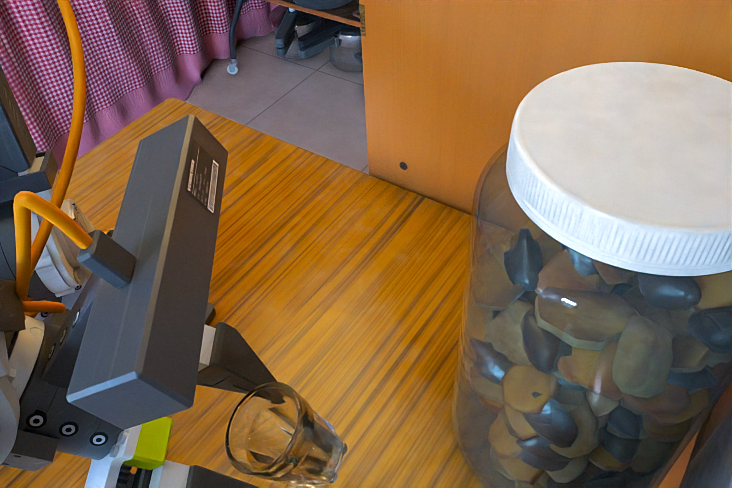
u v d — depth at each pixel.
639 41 0.432
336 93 2.166
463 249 0.595
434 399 0.487
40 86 1.753
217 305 0.562
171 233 0.220
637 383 0.292
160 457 0.299
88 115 1.899
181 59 2.168
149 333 0.192
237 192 0.668
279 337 0.534
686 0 0.400
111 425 0.297
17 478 0.458
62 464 0.464
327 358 0.518
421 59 0.548
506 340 0.353
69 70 1.785
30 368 0.277
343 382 0.501
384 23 0.546
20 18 1.631
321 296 0.564
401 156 0.639
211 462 0.460
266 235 0.621
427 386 0.495
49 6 1.663
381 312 0.548
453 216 0.627
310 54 2.115
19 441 0.277
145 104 2.061
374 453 0.459
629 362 0.293
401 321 0.540
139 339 0.190
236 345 0.360
